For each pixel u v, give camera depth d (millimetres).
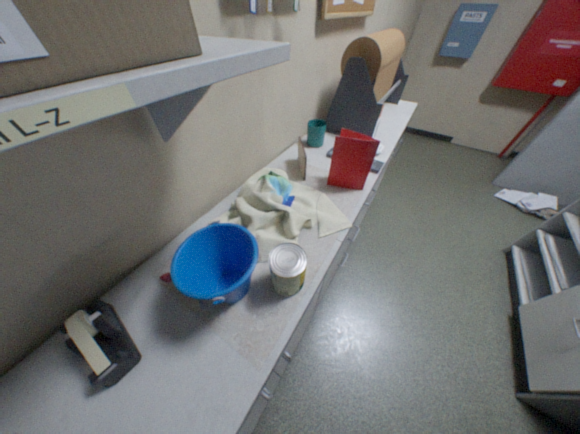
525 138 2308
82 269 386
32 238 308
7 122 105
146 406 307
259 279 449
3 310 311
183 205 532
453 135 2674
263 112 651
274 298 420
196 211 579
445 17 2066
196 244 372
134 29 149
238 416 300
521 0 1756
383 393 973
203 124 484
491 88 2208
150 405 308
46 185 298
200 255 386
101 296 440
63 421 294
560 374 816
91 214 363
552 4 1580
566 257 1115
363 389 984
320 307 1254
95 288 422
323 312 1233
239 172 672
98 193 359
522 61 1849
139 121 368
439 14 2075
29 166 276
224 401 311
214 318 393
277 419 912
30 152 272
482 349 1095
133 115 356
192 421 296
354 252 1530
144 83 150
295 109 807
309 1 618
